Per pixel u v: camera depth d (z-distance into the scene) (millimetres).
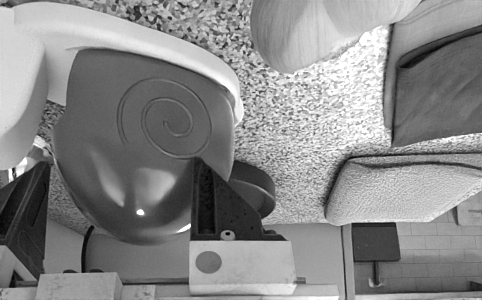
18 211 142
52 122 234
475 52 166
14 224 138
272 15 111
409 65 173
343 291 540
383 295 1369
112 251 566
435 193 340
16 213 142
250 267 133
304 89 212
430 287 1713
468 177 292
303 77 200
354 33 114
